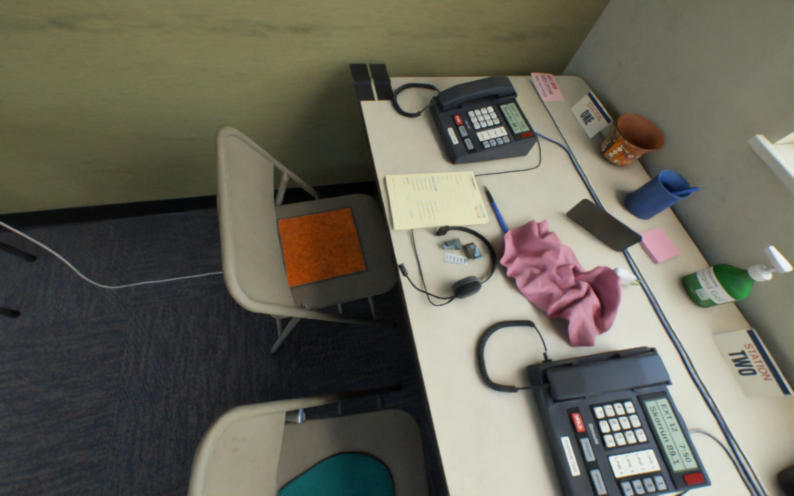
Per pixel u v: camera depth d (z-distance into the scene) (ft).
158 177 3.790
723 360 2.069
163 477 3.190
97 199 3.895
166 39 2.493
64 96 2.711
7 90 2.571
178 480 3.197
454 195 2.304
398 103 2.691
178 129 3.254
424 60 3.163
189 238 4.338
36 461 3.098
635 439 1.592
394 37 2.884
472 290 1.836
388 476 2.319
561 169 2.638
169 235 4.313
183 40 2.526
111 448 3.228
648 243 2.378
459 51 3.159
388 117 2.597
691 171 2.553
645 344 2.034
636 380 1.596
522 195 2.442
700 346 2.089
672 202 2.299
